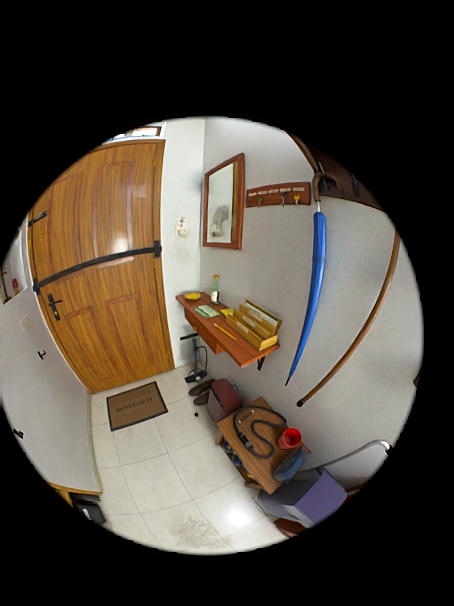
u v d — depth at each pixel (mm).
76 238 505
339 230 230
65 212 339
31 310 442
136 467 694
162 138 277
